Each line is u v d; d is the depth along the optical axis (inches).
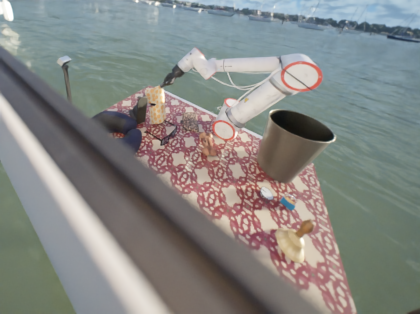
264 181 28.32
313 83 21.11
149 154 30.32
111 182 3.96
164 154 30.74
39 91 6.44
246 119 28.51
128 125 32.92
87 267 3.47
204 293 2.39
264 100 25.66
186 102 48.67
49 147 4.24
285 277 2.64
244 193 25.97
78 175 3.69
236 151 33.69
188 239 3.06
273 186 27.69
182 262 2.69
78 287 6.09
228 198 24.95
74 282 6.53
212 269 2.84
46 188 3.82
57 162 3.90
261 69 29.99
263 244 20.44
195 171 28.37
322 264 19.44
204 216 3.28
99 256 2.60
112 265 2.52
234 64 32.47
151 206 3.54
